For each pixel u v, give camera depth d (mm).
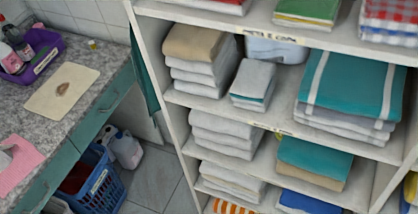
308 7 694
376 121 831
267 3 773
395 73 879
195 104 1058
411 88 1001
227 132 1179
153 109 1241
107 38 1694
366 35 655
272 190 1572
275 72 1101
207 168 1485
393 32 631
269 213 1508
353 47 659
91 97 1463
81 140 1501
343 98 844
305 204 1398
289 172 1195
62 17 1716
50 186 1396
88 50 1659
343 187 1190
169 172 2214
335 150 1127
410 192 1031
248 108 1009
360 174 1212
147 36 928
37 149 1326
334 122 892
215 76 989
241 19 749
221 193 1593
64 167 1444
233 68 1106
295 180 1227
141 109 2061
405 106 963
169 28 1027
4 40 1674
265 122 986
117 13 1514
